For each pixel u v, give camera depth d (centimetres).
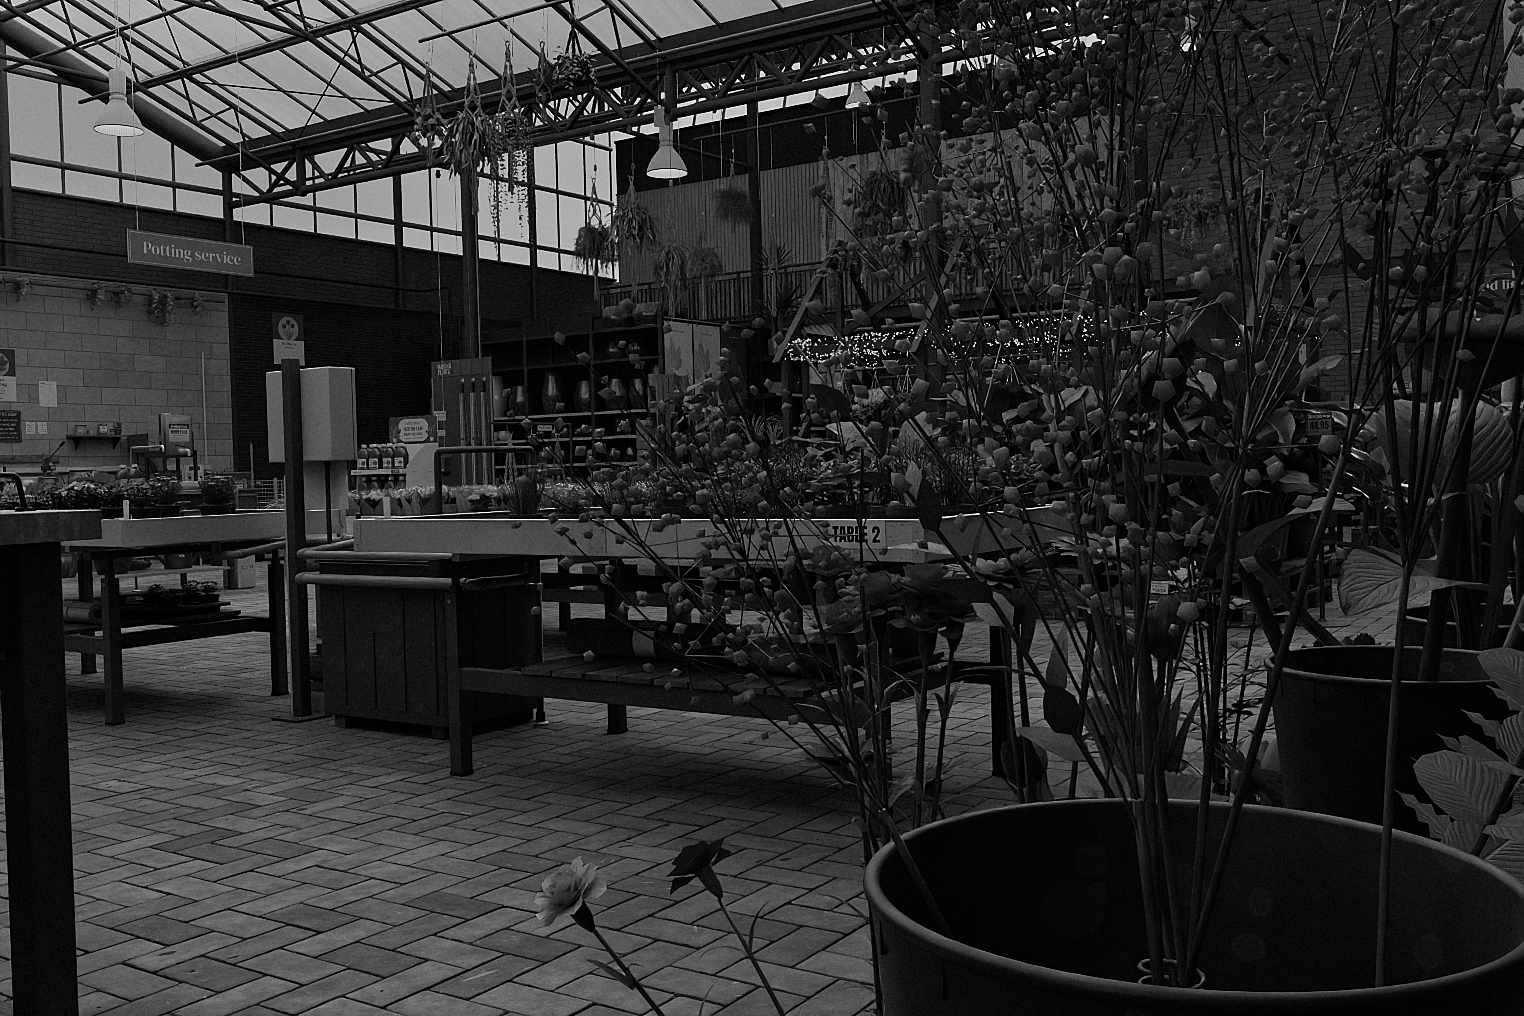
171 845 354.2
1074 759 76.7
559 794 399.0
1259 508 779.9
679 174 1615.6
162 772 444.0
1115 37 31.7
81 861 341.4
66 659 736.9
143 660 724.4
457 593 424.5
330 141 1697.7
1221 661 47.4
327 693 515.2
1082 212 37.2
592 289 2437.6
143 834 366.3
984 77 48.3
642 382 1816.3
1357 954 53.3
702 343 1838.0
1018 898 57.2
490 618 495.4
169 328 1741.6
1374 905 52.9
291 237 1908.2
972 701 535.2
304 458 534.9
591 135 1459.4
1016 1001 39.9
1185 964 48.2
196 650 760.7
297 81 1604.5
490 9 1398.2
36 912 181.8
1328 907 54.4
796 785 402.7
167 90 1679.0
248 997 248.7
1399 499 52.1
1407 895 51.6
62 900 184.7
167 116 1731.7
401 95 1587.1
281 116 1693.6
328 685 514.8
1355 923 53.5
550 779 419.0
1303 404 791.2
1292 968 55.3
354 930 284.1
